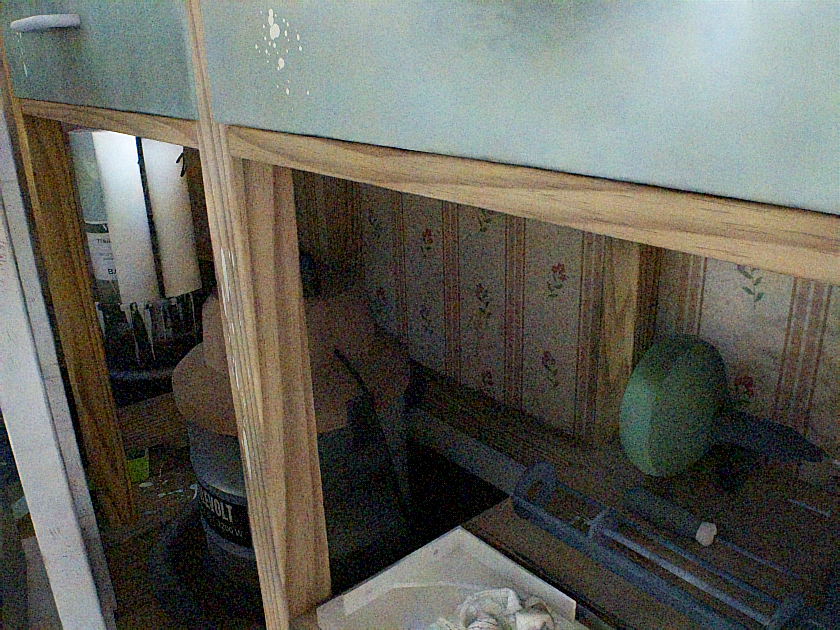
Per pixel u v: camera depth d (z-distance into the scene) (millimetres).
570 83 233
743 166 196
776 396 759
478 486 1155
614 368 828
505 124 260
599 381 850
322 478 824
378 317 1313
